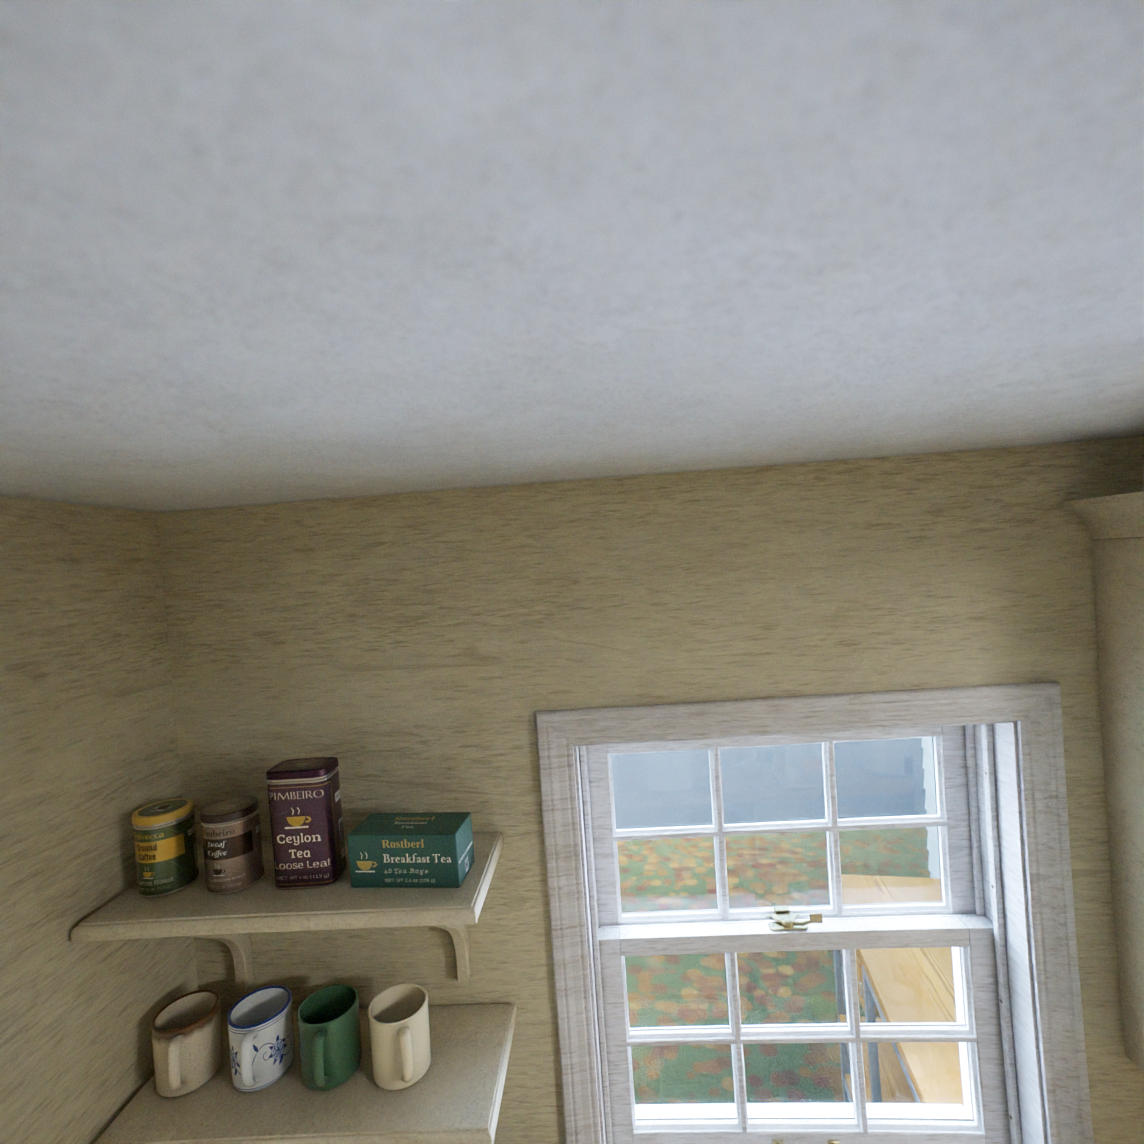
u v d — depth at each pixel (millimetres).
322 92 167
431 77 165
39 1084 770
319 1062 832
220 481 761
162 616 1017
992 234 272
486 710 1002
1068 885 946
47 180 197
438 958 1022
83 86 162
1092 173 234
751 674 977
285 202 214
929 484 952
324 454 644
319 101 170
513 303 308
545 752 983
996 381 532
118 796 904
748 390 506
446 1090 852
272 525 1011
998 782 1006
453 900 797
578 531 984
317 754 1020
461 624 1000
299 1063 919
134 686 947
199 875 917
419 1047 869
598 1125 1009
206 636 1023
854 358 438
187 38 150
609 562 983
